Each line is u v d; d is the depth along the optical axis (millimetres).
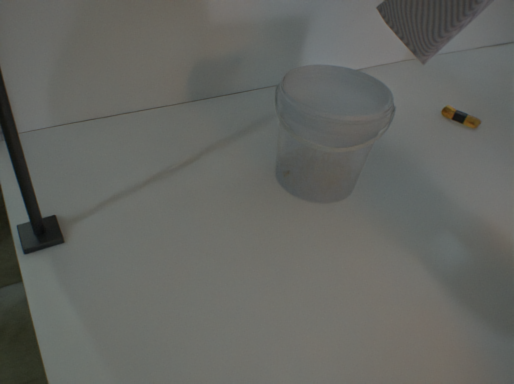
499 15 1504
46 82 864
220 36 999
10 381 1291
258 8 1006
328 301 636
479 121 1070
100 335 564
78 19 823
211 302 617
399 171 909
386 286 668
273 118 1036
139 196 778
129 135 926
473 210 830
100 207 748
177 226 728
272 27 1057
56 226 689
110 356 543
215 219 749
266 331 589
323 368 555
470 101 1201
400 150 973
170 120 988
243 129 986
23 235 668
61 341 552
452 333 611
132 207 754
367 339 593
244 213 767
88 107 941
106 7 836
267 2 1009
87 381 516
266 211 776
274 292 640
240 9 984
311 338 587
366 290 658
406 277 685
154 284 633
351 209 801
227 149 918
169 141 922
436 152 979
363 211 800
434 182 889
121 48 900
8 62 805
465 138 1040
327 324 606
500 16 1511
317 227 756
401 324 616
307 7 1074
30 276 625
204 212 760
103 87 931
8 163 818
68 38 835
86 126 938
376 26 1233
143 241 695
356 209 802
